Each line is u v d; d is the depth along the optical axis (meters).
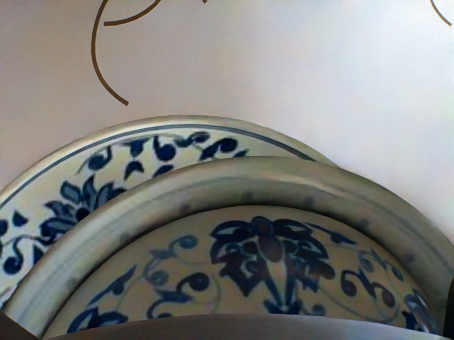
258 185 0.171
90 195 0.215
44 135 0.344
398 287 0.173
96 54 0.349
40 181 0.206
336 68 0.409
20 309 0.159
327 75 0.407
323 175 0.173
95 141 0.206
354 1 0.407
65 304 0.164
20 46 0.334
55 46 0.341
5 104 0.335
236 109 0.386
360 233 0.179
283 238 0.167
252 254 0.163
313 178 0.173
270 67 0.391
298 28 0.395
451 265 0.181
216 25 0.374
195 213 0.172
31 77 0.338
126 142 0.212
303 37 0.397
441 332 0.179
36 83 0.339
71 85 0.346
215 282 0.159
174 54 0.366
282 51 0.393
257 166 0.169
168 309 0.157
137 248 0.166
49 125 0.345
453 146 0.454
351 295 0.164
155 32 0.360
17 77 0.335
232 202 0.173
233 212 0.171
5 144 0.337
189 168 0.166
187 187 0.166
